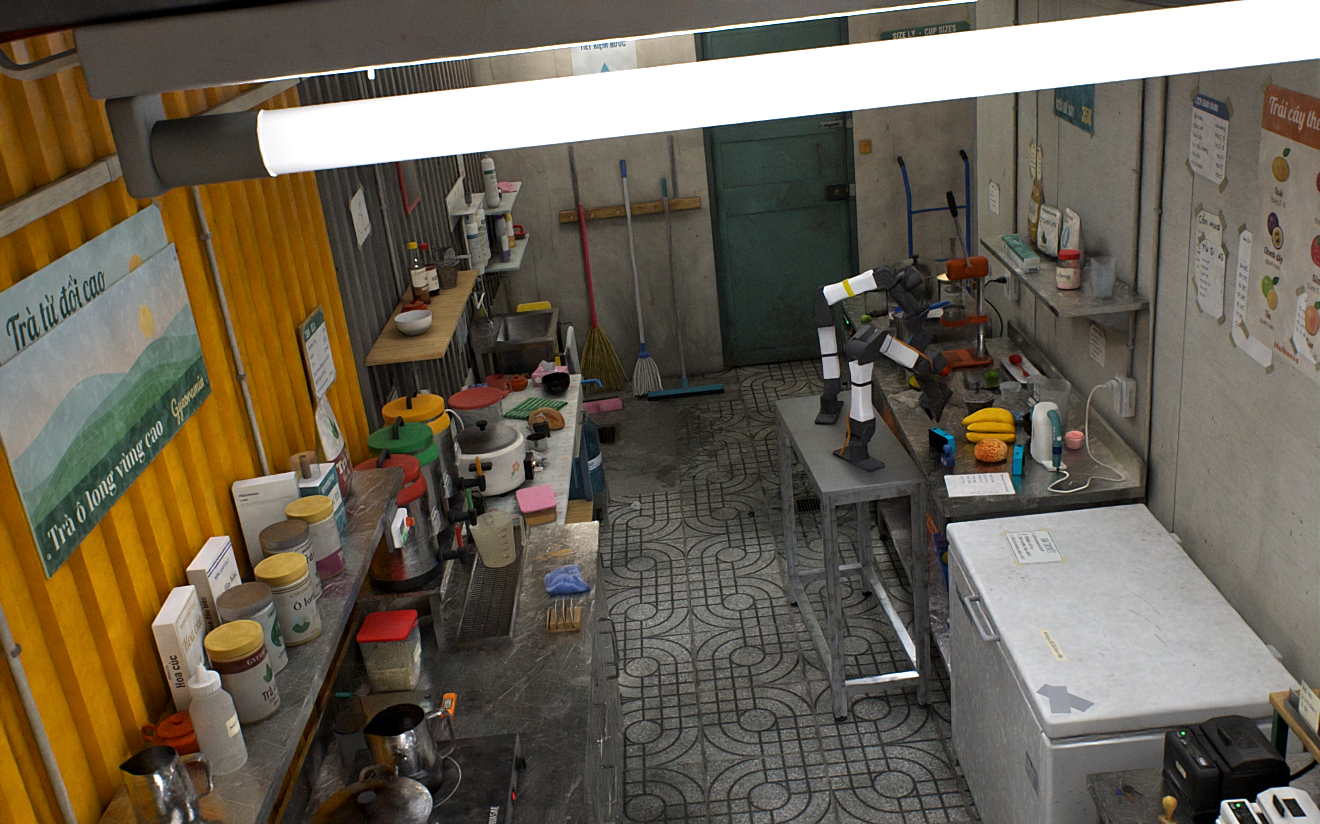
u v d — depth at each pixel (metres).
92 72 0.503
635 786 4.066
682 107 0.524
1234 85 2.982
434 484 3.478
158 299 2.360
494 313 6.797
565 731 2.970
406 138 0.527
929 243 7.282
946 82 0.523
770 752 4.153
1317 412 2.753
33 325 1.898
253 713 2.131
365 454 3.822
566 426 4.882
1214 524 3.363
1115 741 2.825
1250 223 2.974
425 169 5.242
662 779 4.084
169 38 0.498
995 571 3.415
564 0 0.496
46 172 1.997
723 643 4.792
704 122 0.531
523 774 2.837
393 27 0.498
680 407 7.087
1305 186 2.697
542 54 6.840
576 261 7.285
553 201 7.149
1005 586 3.339
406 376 4.523
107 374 2.117
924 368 4.105
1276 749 2.492
